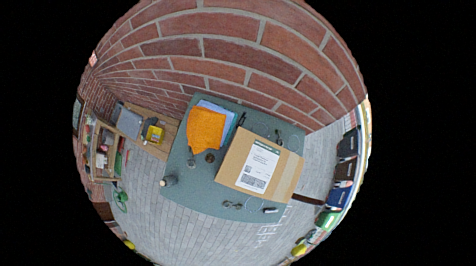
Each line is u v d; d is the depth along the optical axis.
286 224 1.068
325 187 1.203
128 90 0.677
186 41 0.215
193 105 0.442
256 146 0.317
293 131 0.427
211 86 0.396
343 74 0.089
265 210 0.327
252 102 0.409
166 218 1.090
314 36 0.080
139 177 1.233
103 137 0.916
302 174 1.310
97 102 0.697
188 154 0.395
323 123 0.313
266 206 0.346
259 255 0.821
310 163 1.352
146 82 0.481
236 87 0.359
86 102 0.384
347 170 0.754
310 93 0.234
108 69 0.345
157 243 0.826
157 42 0.214
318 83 0.185
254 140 0.322
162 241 0.885
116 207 0.920
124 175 1.204
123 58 0.270
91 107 0.558
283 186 0.286
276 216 0.329
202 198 0.354
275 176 0.295
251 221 0.328
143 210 1.073
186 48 0.240
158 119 1.011
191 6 0.103
